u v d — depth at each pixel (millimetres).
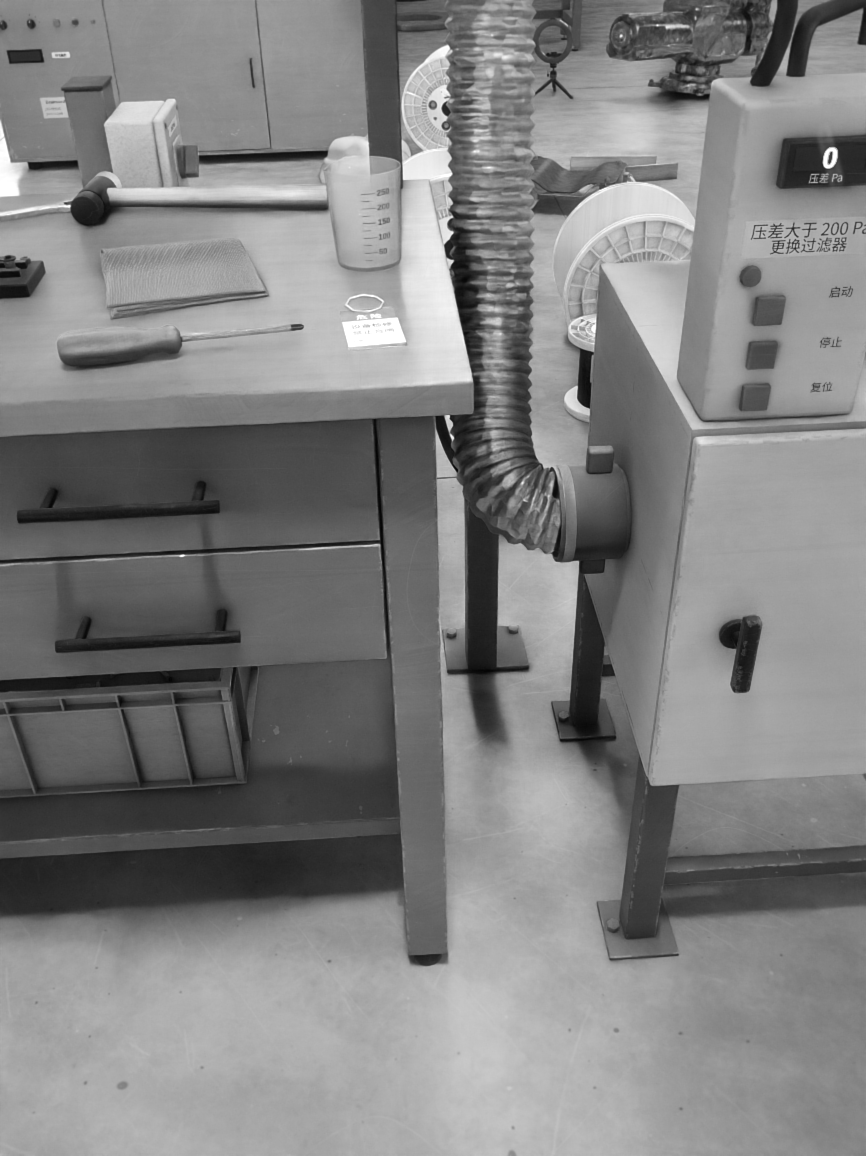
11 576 982
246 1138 1194
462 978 1352
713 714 1138
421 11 7789
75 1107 1228
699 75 5393
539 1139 1186
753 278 885
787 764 1189
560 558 1244
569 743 1689
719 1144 1177
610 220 2847
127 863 1514
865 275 896
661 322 1161
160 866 1509
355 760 1403
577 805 1583
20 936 1419
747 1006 1311
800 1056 1257
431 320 971
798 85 854
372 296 1020
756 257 881
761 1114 1203
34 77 4356
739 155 834
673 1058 1259
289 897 1460
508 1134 1191
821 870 1340
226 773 1365
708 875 1332
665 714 1134
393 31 1214
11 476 923
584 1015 1307
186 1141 1193
